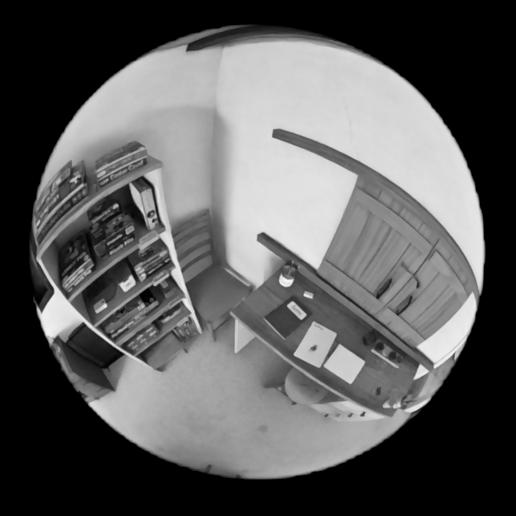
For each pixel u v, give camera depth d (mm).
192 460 635
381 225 654
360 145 571
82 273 524
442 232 426
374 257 744
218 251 1762
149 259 840
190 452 749
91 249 649
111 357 1208
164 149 877
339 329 934
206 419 1124
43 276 390
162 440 773
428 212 467
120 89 373
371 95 390
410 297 663
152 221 744
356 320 972
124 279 766
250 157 974
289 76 544
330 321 964
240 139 945
